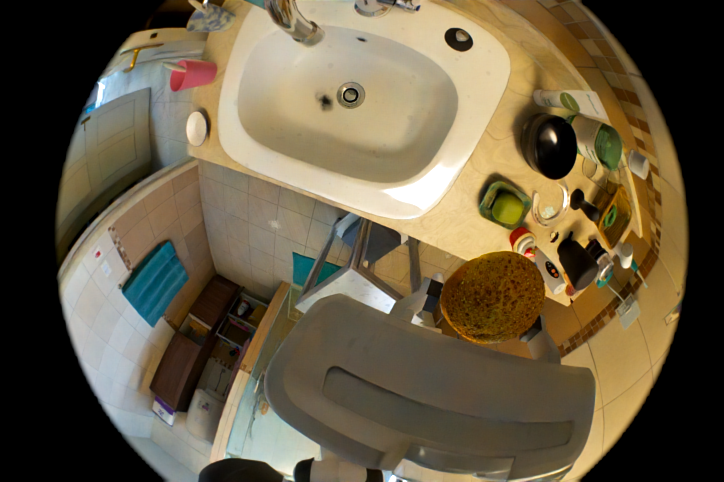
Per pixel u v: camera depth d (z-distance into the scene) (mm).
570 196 303
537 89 199
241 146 320
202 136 314
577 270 294
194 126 295
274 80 315
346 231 1261
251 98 294
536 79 187
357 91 358
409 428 53
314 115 396
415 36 184
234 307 2183
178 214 1194
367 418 57
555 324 581
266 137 342
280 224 1540
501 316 87
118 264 525
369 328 91
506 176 321
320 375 69
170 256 1103
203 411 836
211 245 1850
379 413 59
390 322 94
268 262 1850
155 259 935
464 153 293
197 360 1285
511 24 109
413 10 130
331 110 389
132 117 584
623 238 304
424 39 186
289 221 1511
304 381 64
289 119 395
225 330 1933
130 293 622
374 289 674
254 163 343
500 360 73
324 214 1437
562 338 508
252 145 319
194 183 1289
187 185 1201
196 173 1265
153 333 919
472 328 101
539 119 193
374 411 60
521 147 251
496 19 119
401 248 1543
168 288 1114
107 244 398
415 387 67
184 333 1466
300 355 73
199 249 1673
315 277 969
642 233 195
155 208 879
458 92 235
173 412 651
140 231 752
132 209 622
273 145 339
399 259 1613
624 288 267
